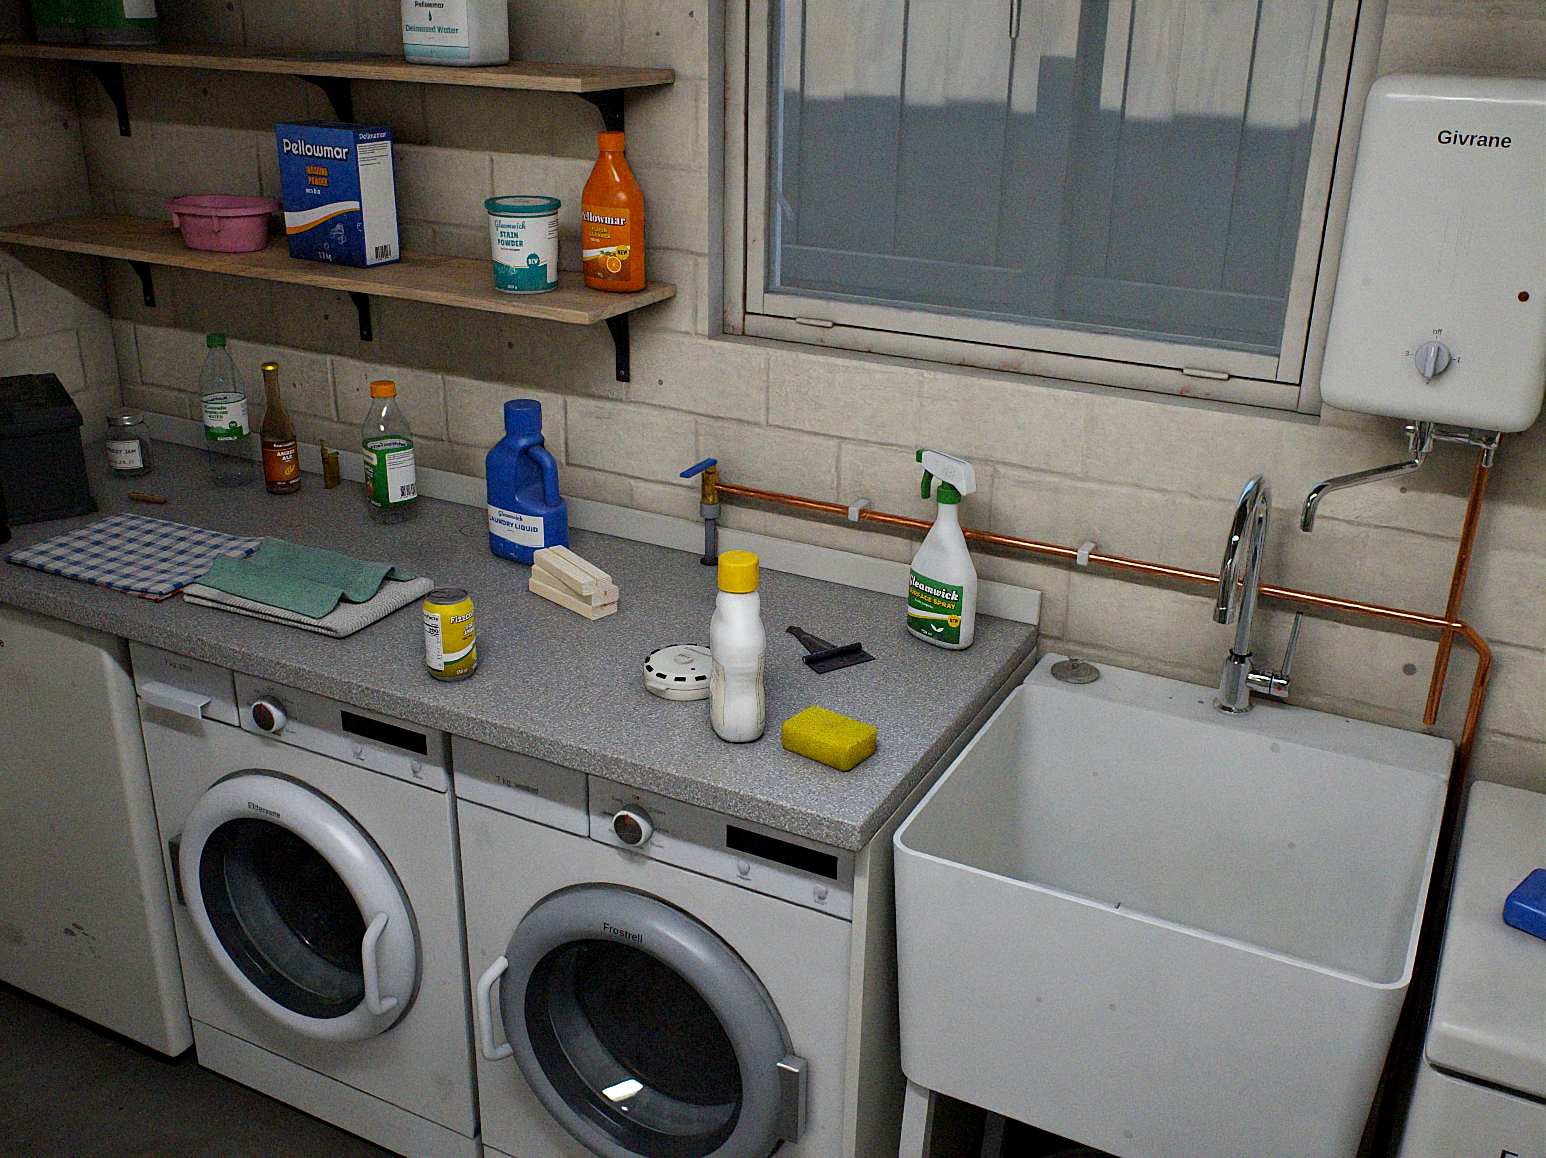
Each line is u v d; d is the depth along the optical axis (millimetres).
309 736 2121
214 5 2504
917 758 1797
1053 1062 1700
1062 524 2111
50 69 2665
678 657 1954
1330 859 1954
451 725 1902
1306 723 1985
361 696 1963
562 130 2273
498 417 2519
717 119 2177
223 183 2629
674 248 2252
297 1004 2307
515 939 2009
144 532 2408
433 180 2416
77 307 2808
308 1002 2302
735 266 2265
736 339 2283
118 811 2357
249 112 2547
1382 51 1729
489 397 2514
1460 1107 1462
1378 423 1869
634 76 2063
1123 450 2033
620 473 2441
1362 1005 1484
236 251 2434
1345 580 1953
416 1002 2219
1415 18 1702
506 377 2483
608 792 1888
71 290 2789
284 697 2118
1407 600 1925
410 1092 2301
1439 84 1543
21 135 2639
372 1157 2389
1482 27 1675
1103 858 2106
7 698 2395
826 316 2228
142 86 2640
